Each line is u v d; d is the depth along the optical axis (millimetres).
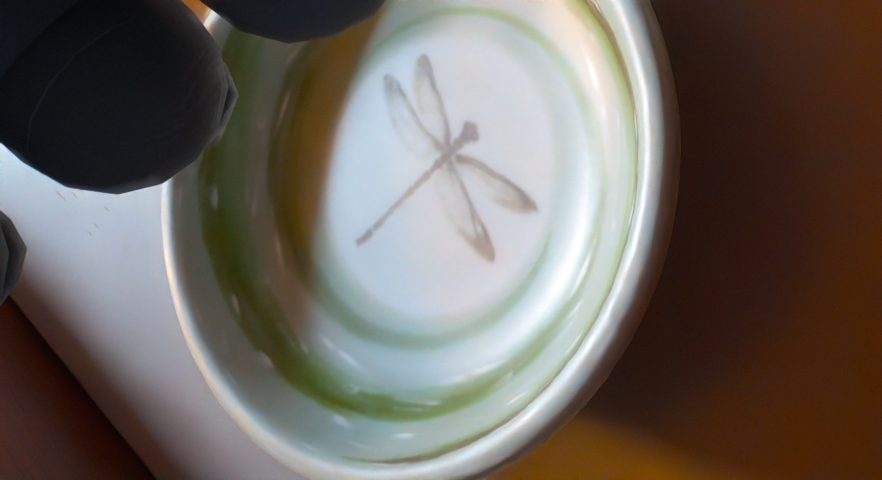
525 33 158
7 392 200
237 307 169
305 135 178
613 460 150
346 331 166
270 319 169
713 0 153
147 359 203
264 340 167
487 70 161
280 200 177
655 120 128
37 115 58
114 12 59
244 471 186
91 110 58
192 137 63
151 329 204
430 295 160
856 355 134
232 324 167
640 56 131
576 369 128
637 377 150
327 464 146
